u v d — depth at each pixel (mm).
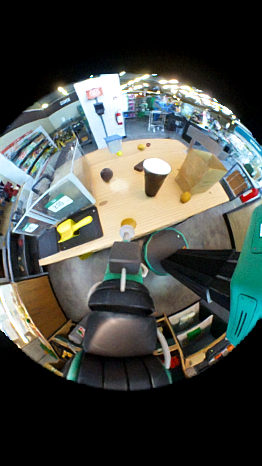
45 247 344
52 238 347
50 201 207
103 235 318
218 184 314
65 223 299
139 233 314
